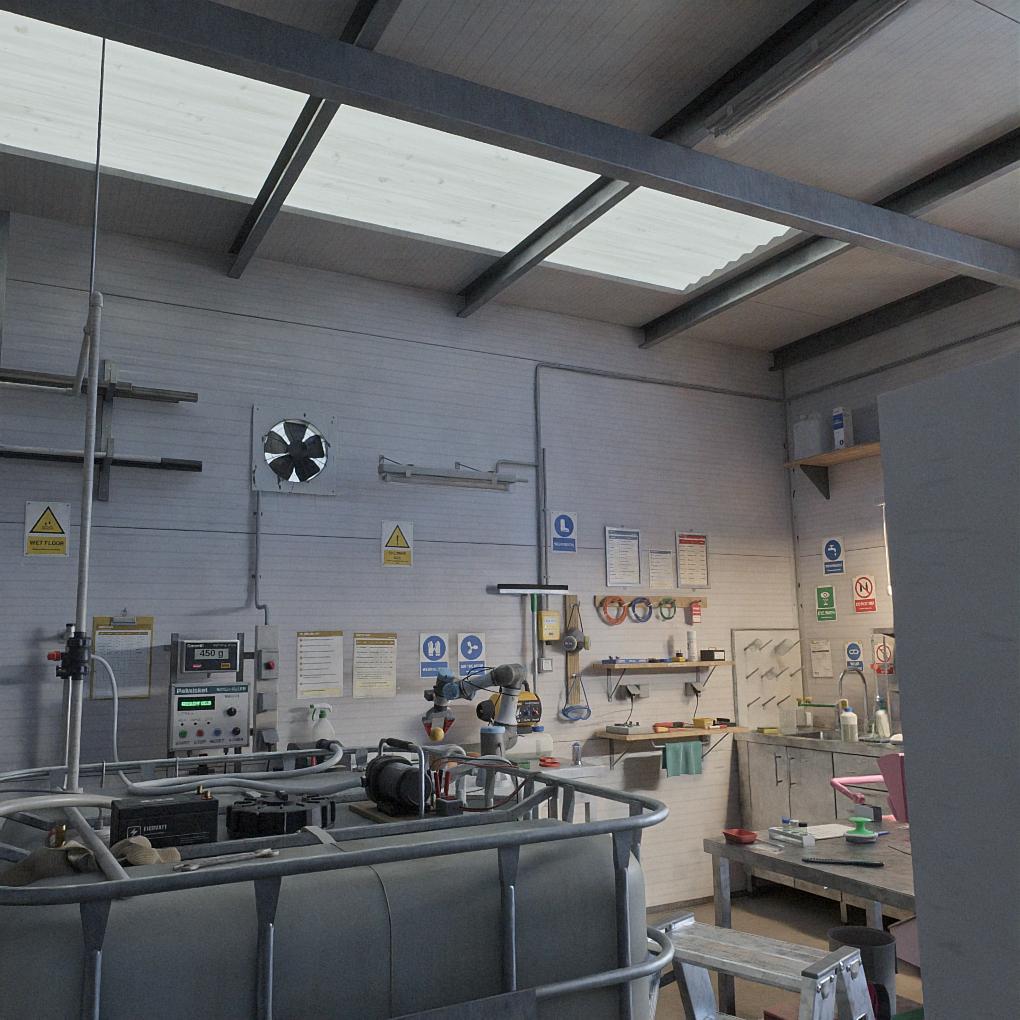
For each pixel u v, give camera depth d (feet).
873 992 8.154
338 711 13.398
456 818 5.315
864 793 14.190
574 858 4.396
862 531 16.708
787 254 13.884
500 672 10.775
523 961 4.091
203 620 12.670
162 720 12.251
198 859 4.303
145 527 12.471
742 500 17.693
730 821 16.531
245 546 13.076
